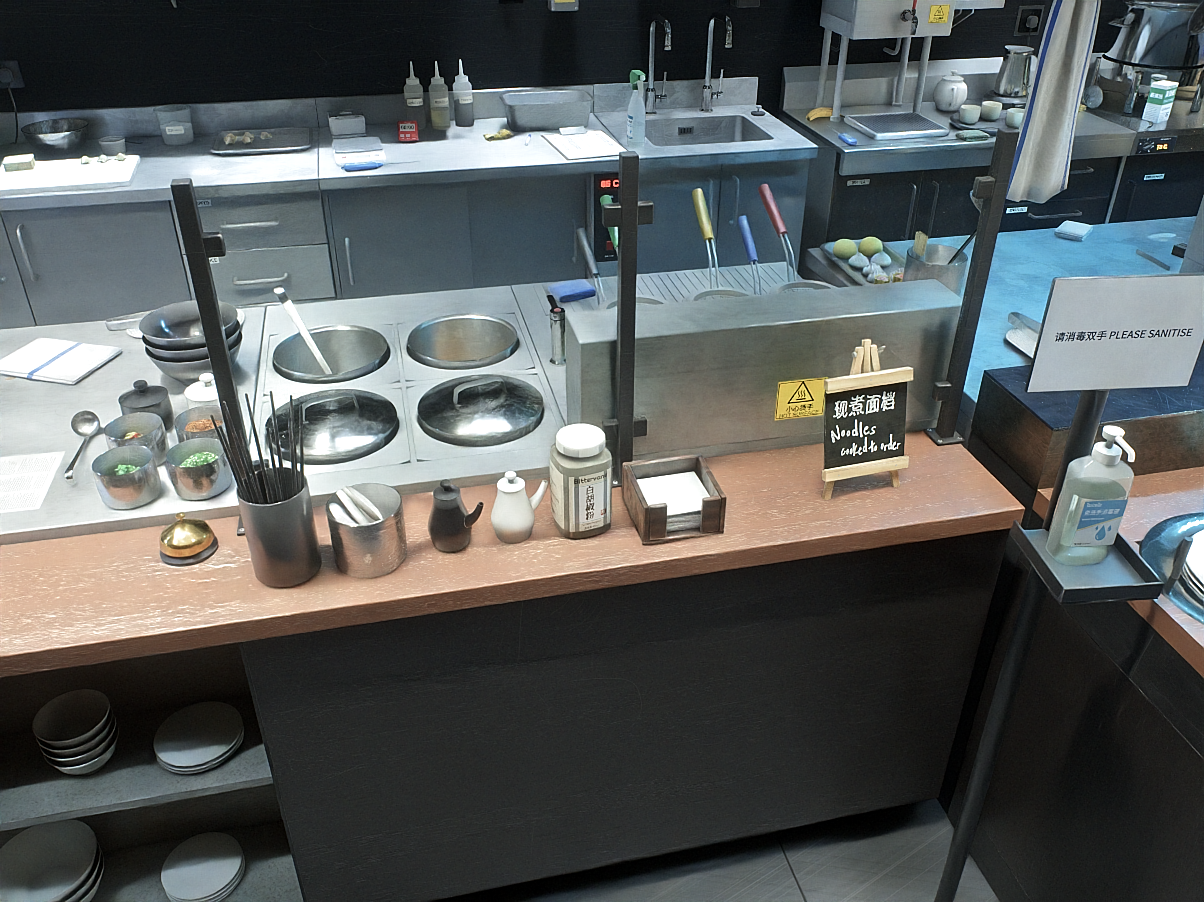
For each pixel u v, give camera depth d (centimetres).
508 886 203.3
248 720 179.3
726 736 184.5
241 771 169.8
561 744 175.6
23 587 150.1
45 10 325.9
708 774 189.0
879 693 188.2
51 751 162.0
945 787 217.9
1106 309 119.1
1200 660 141.5
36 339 213.3
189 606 146.7
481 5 354.9
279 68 350.5
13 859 183.3
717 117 379.7
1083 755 169.6
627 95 380.9
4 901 176.3
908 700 191.2
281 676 153.6
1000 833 198.0
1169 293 118.7
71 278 315.7
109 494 161.3
